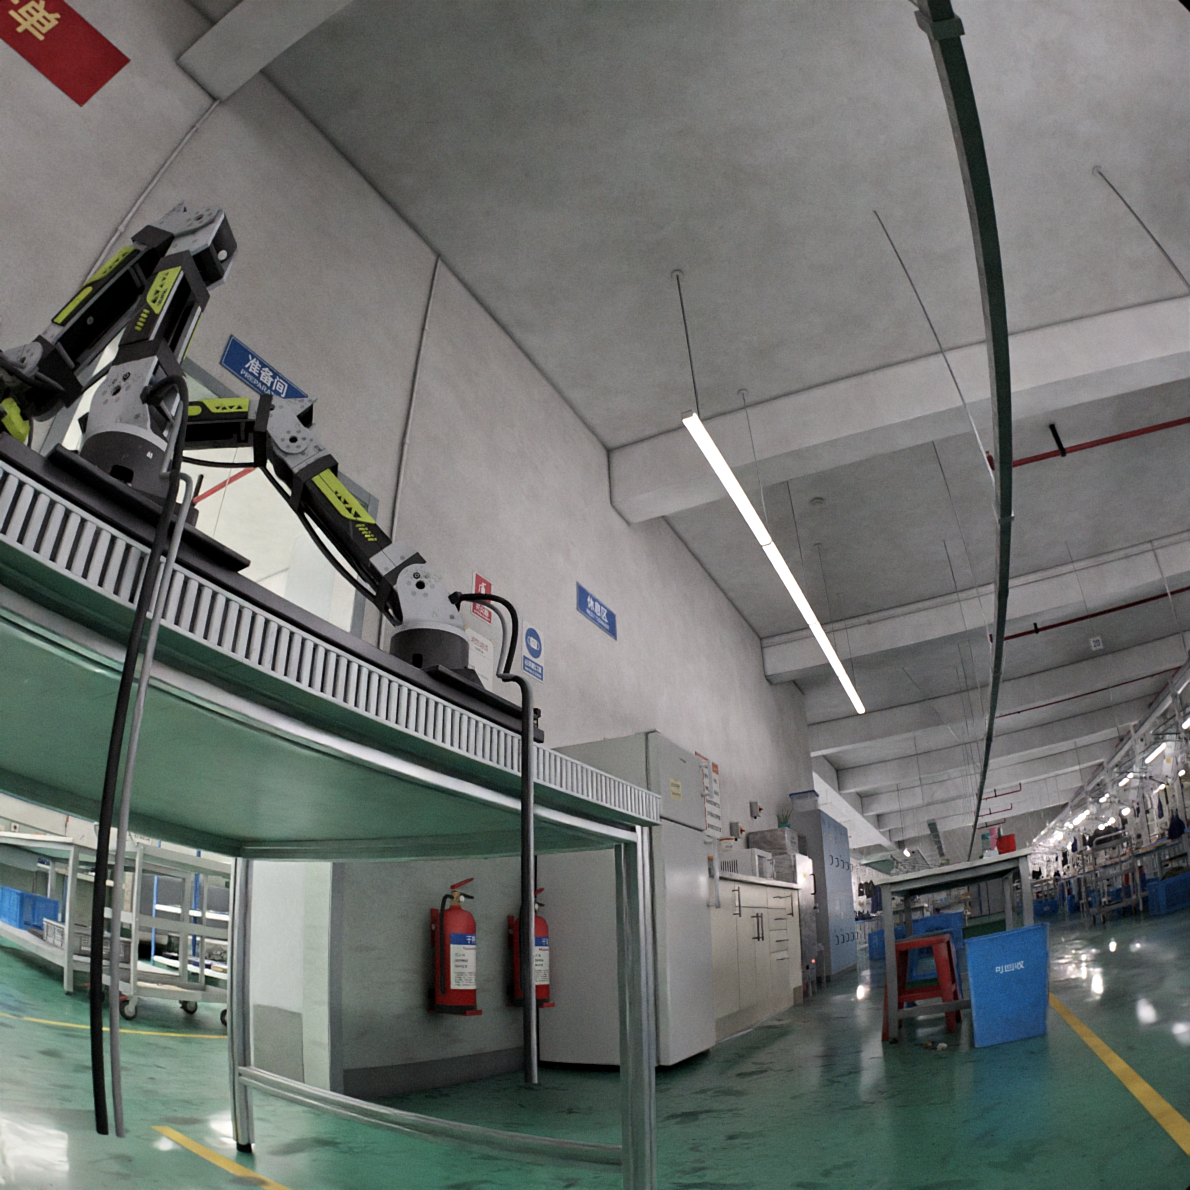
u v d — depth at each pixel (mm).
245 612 482
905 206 3229
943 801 19518
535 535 3894
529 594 3692
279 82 2515
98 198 1673
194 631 438
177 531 411
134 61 1765
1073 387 3753
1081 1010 2071
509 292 3855
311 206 2682
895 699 10418
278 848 1412
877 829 20005
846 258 3594
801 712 9584
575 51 2547
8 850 3862
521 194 3264
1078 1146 837
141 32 1778
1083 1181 683
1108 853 10051
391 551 870
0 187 1322
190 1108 1377
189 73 2024
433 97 2720
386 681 604
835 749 11065
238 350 2208
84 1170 757
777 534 6213
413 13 2308
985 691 10092
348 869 2178
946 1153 1048
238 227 2268
